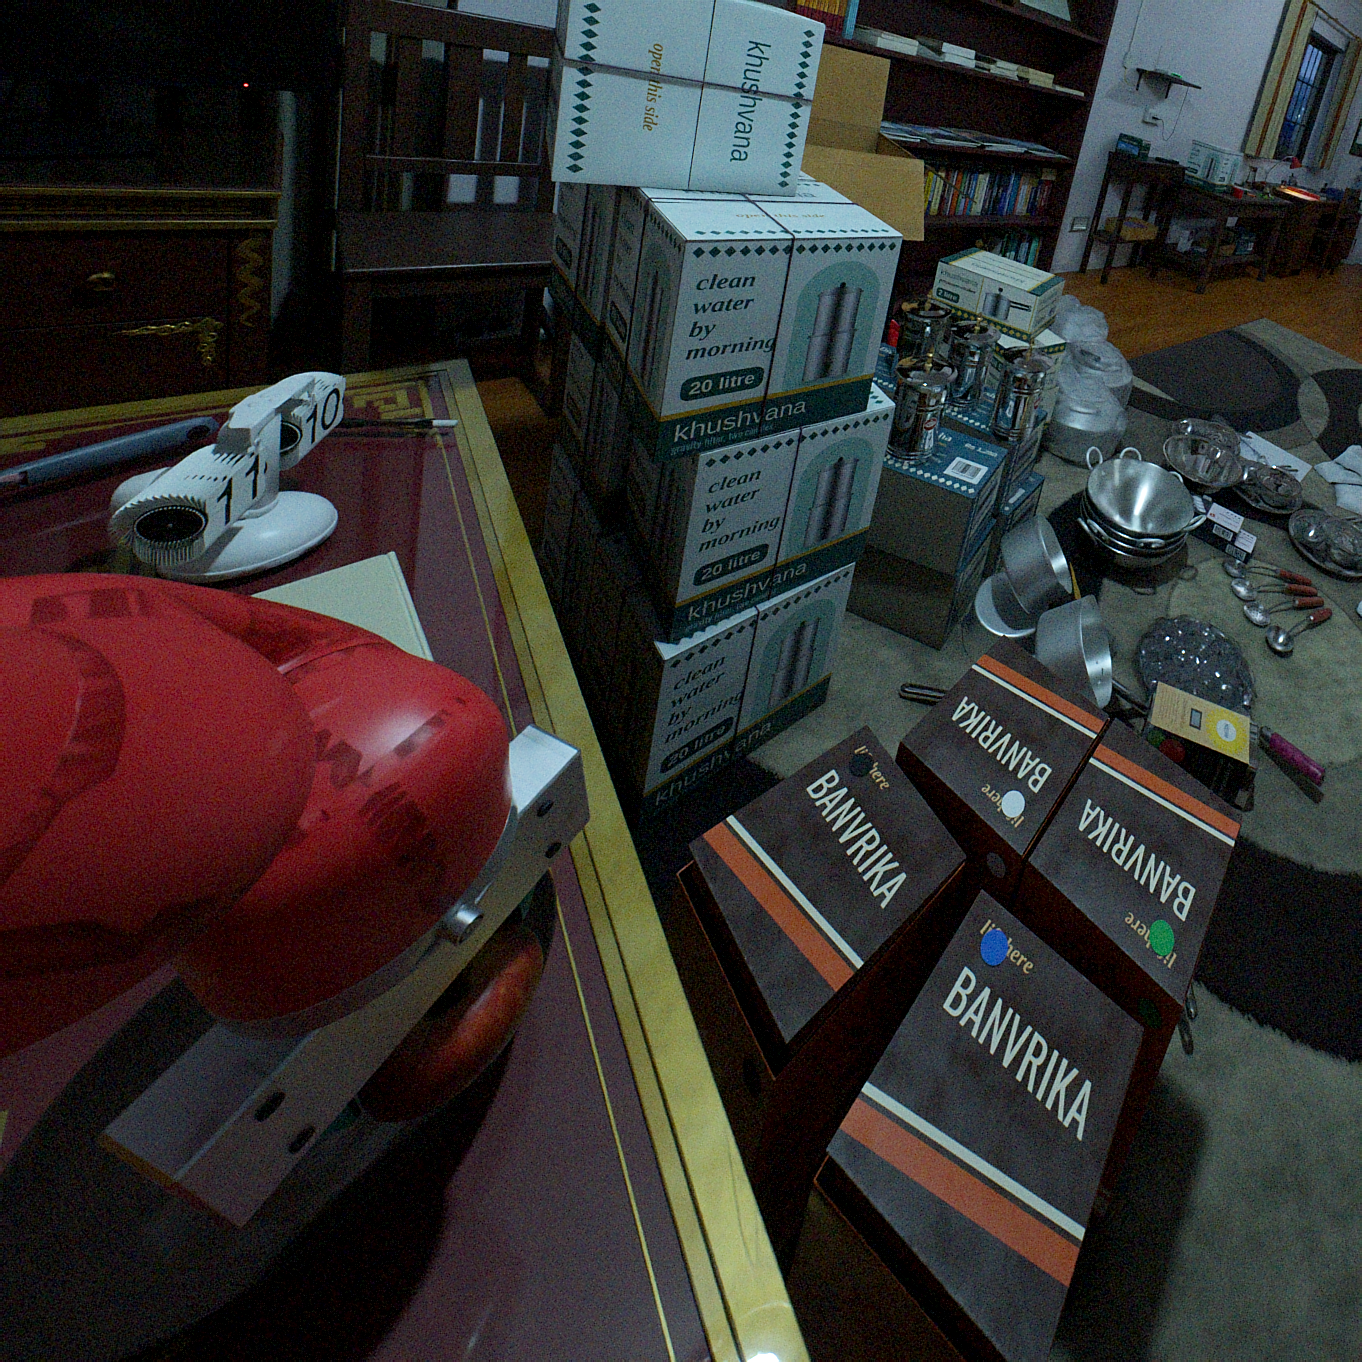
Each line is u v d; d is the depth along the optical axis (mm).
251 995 199
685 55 843
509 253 1508
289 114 1528
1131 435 2319
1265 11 4959
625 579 951
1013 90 3180
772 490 925
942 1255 418
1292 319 4374
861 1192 432
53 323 1047
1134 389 2682
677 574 864
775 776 1019
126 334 1105
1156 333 3408
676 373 774
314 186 1585
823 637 1091
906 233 1807
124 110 1356
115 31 1127
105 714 145
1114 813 713
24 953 132
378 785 209
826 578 1052
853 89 2111
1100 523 1597
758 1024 562
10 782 129
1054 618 1160
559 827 318
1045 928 646
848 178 1724
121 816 143
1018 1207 446
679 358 771
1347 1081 861
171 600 187
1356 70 6484
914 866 618
